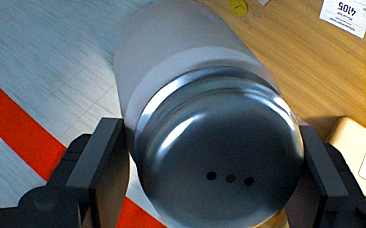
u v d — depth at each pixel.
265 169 0.082
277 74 0.520
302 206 0.086
